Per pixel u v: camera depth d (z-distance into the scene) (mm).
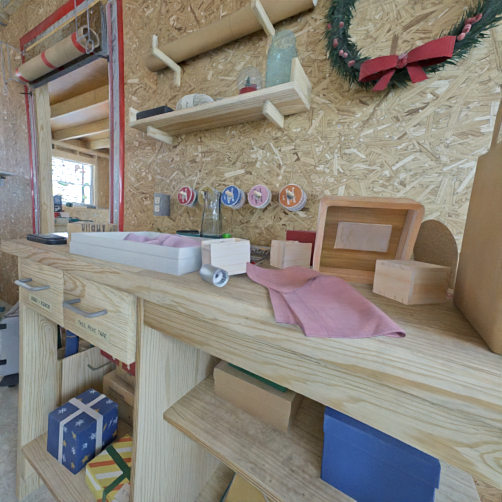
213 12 991
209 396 602
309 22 776
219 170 992
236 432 507
